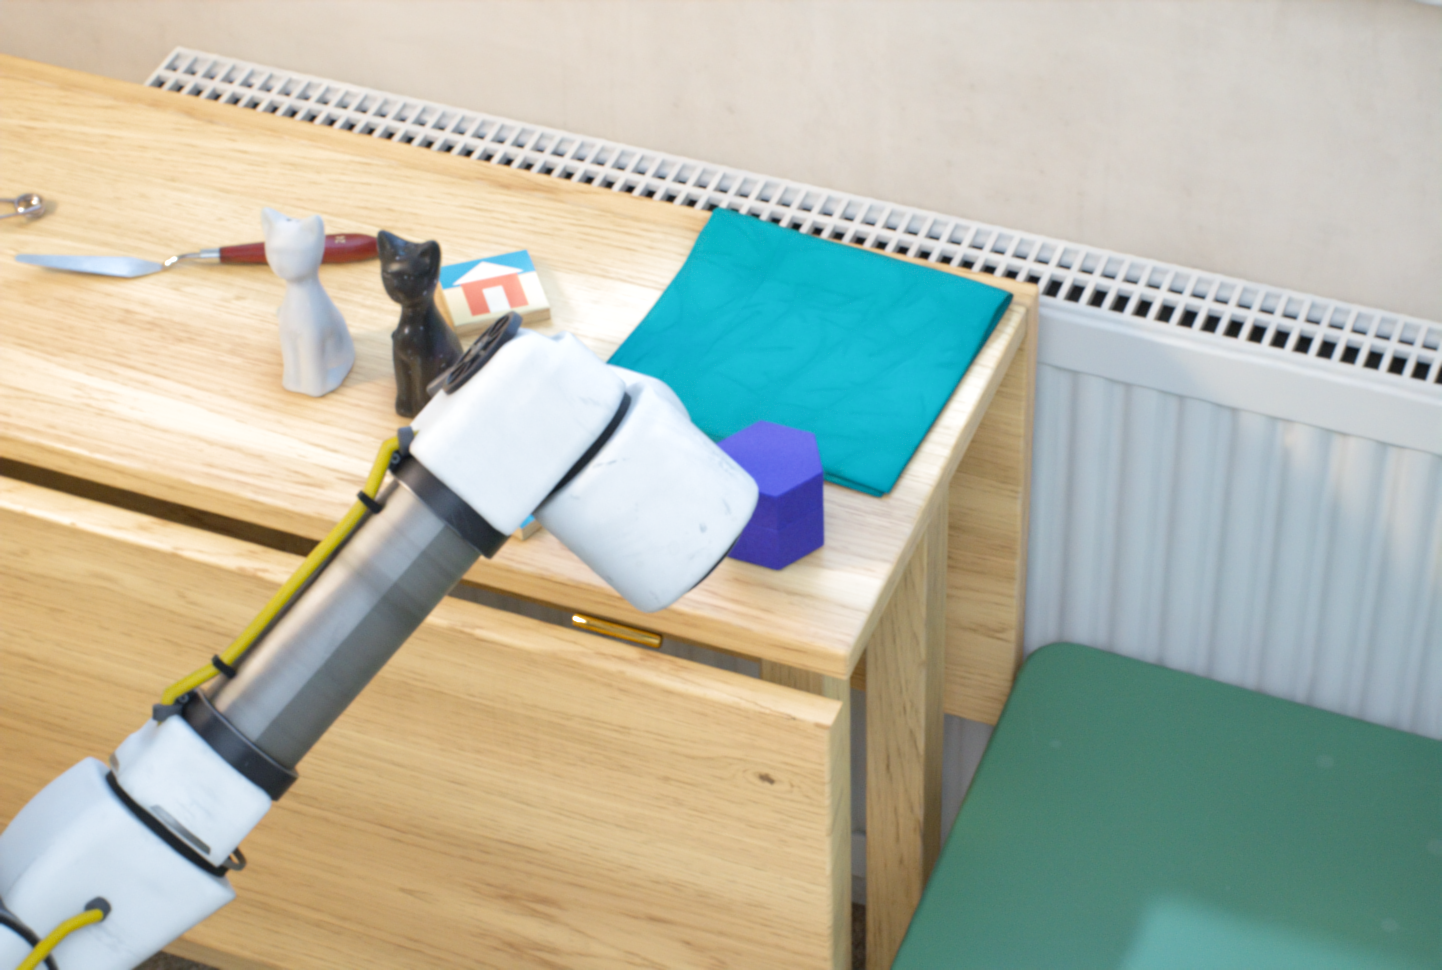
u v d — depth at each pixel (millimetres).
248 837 1941
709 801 1752
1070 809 1971
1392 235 1928
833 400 1814
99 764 1412
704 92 2057
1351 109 1881
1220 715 2025
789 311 1872
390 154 2007
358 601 1382
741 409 1809
